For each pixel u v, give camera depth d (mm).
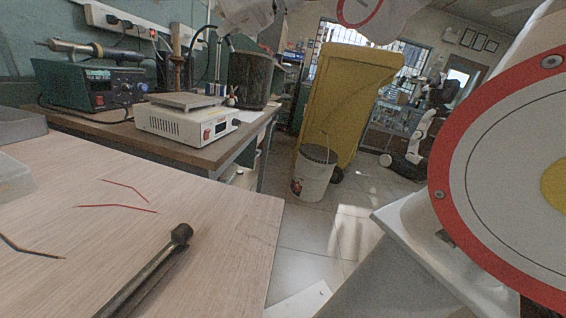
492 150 62
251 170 1024
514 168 56
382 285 228
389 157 2237
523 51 63
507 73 56
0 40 212
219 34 294
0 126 136
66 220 97
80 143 185
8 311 52
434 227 175
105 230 100
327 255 875
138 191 141
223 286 90
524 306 681
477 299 127
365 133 2630
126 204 125
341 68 1297
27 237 79
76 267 76
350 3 196
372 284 246
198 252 106
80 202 113
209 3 736
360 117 1339
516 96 54
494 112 60
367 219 1215
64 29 292
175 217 128
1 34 211
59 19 279
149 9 472
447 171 77
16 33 227
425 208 195
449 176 77
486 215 64
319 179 1193
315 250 895
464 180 71
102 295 69
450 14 2116
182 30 594
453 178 75
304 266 793
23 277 63
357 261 863
